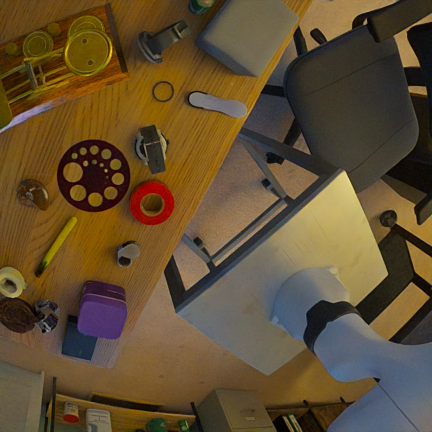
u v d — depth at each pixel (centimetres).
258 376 201.5
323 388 242.8
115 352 60.7
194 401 195.9
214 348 175.7
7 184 41.8
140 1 36.7
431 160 91.4
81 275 51.5
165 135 46.1
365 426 33.6
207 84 44.5
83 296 48.4
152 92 42.7
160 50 35.6
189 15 39.4
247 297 61.2
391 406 33.4
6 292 46.6
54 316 49.6
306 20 113.4
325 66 75.4
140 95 42.6
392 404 33.5
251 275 59.1
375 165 93.6
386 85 84.6
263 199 143.2
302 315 56.3
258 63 38.4
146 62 40.9
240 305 61.6
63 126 41.2
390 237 153.7
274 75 120.8
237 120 48.0
